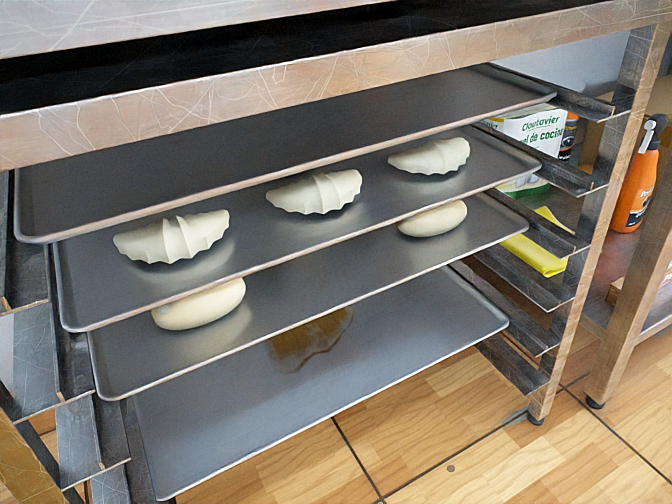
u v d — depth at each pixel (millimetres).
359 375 773
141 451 574
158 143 551
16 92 278
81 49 353
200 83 291
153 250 515
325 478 887
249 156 516
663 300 945
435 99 633
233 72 298
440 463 905
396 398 1021
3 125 253
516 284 788
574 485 861
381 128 563
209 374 785
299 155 513
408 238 727
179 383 773
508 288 1284
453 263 996
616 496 844
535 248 1077
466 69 731
